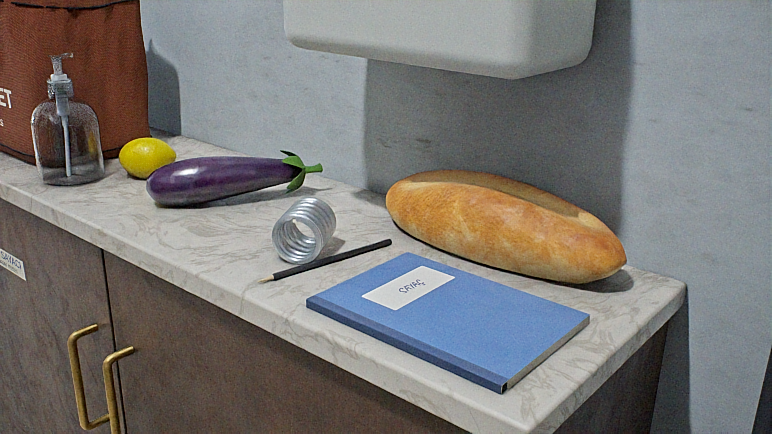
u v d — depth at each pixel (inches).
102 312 36.46
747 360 28.45
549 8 24.54
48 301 40.54
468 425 21.44
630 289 28.34
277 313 26.16
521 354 23.01
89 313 37.48
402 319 25.00
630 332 25.21
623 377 27.07
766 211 26.56
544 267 28.19
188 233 32.86
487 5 24.41
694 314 29.35
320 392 26.49
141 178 40.23
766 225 26.69
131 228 33.29
